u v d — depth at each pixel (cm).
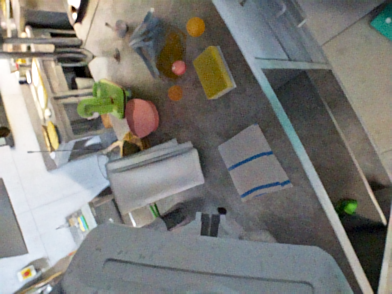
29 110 226.1
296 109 74.3
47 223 201.4
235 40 45.4
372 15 88.1
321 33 104.2
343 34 97.8
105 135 247.5
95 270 13.8
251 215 53.9
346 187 68.5
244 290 13.7
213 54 46.4
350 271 39.5
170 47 59.3
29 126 223.2
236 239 19.1
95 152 250.0
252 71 44.5
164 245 16.7
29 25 192.1
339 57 101.5
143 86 73.1
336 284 13.5
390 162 96.7
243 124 49.3
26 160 210.4
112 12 76.2
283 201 46.7
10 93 222.8
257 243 17.7
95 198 237.0
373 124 98.3
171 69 61.2
